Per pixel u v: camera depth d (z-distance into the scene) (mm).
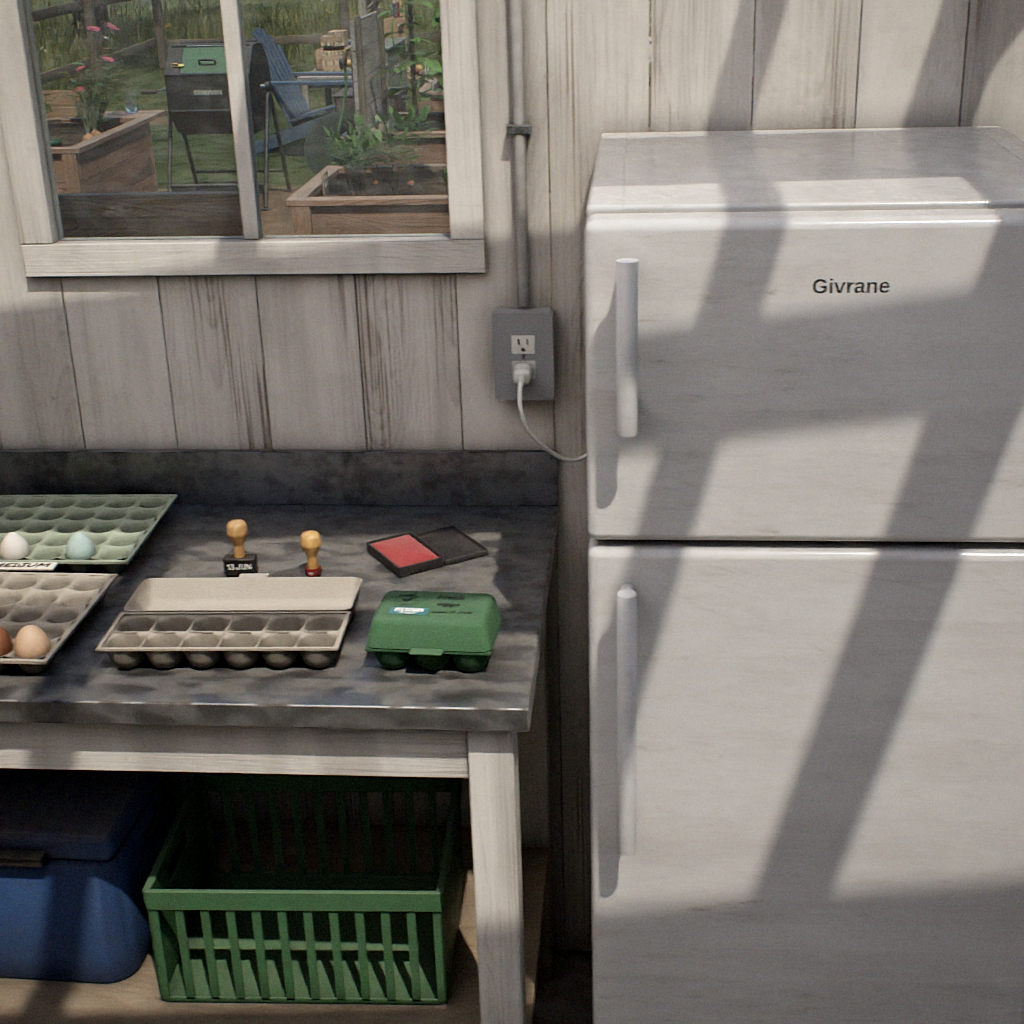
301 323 2227
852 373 1549
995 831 1748
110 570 2092
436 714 1728
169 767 1830
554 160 2104
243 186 2153
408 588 2028
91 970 2173
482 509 2286
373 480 2298
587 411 1598
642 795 1770
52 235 2196
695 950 1851
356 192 5685
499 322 2155
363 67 7082
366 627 1922
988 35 1990
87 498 2304
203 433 2310
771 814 1765
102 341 2266
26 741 1834
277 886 2384
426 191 5927
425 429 2277
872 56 2013
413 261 2160
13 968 2190
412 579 2055
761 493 1610
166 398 2293
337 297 2206
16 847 2102
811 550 1637
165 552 2168
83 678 1816
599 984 1885
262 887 2382
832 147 1882
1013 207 1533
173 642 1855
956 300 1511
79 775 2236
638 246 1517
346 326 2223
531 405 2247
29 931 2159
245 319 2232
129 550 2110
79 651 1883
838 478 1595
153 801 2254
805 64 2024
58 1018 2119
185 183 10350
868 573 1635
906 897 1794
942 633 1655
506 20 2035
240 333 2241
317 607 1977
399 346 2229
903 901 1797
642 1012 1896
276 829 2372
